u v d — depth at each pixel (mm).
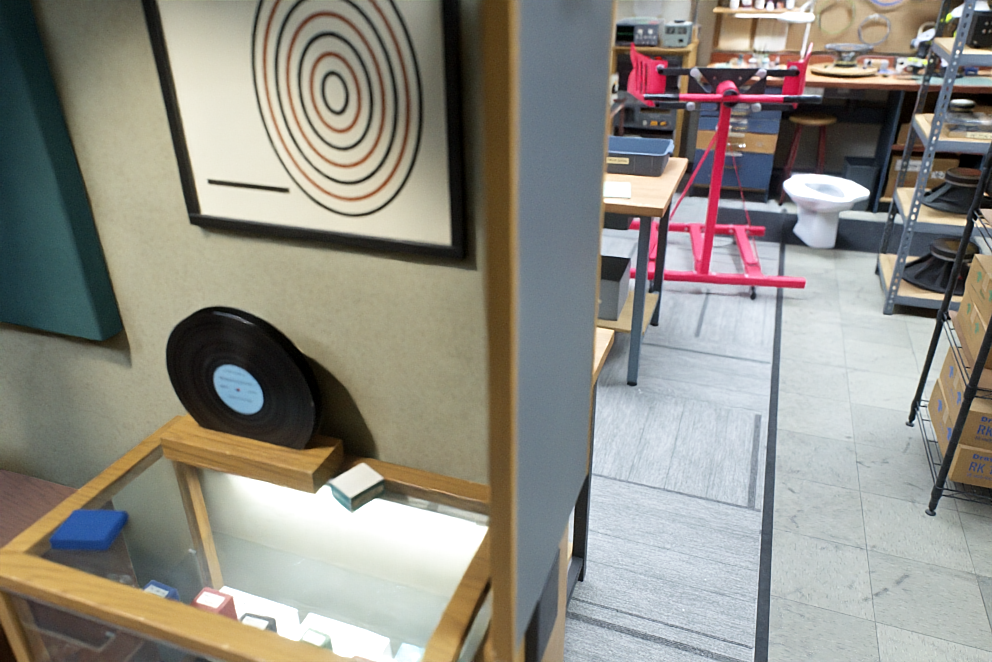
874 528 2531
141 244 1344
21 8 1176
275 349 1212
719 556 2422
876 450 2910
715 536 2502
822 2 5456
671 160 3492
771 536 2499
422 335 1215
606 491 2709
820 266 4519
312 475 1256
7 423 1744
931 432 3011
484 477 1305
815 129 5857
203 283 1334
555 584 1236
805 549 2447
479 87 999
